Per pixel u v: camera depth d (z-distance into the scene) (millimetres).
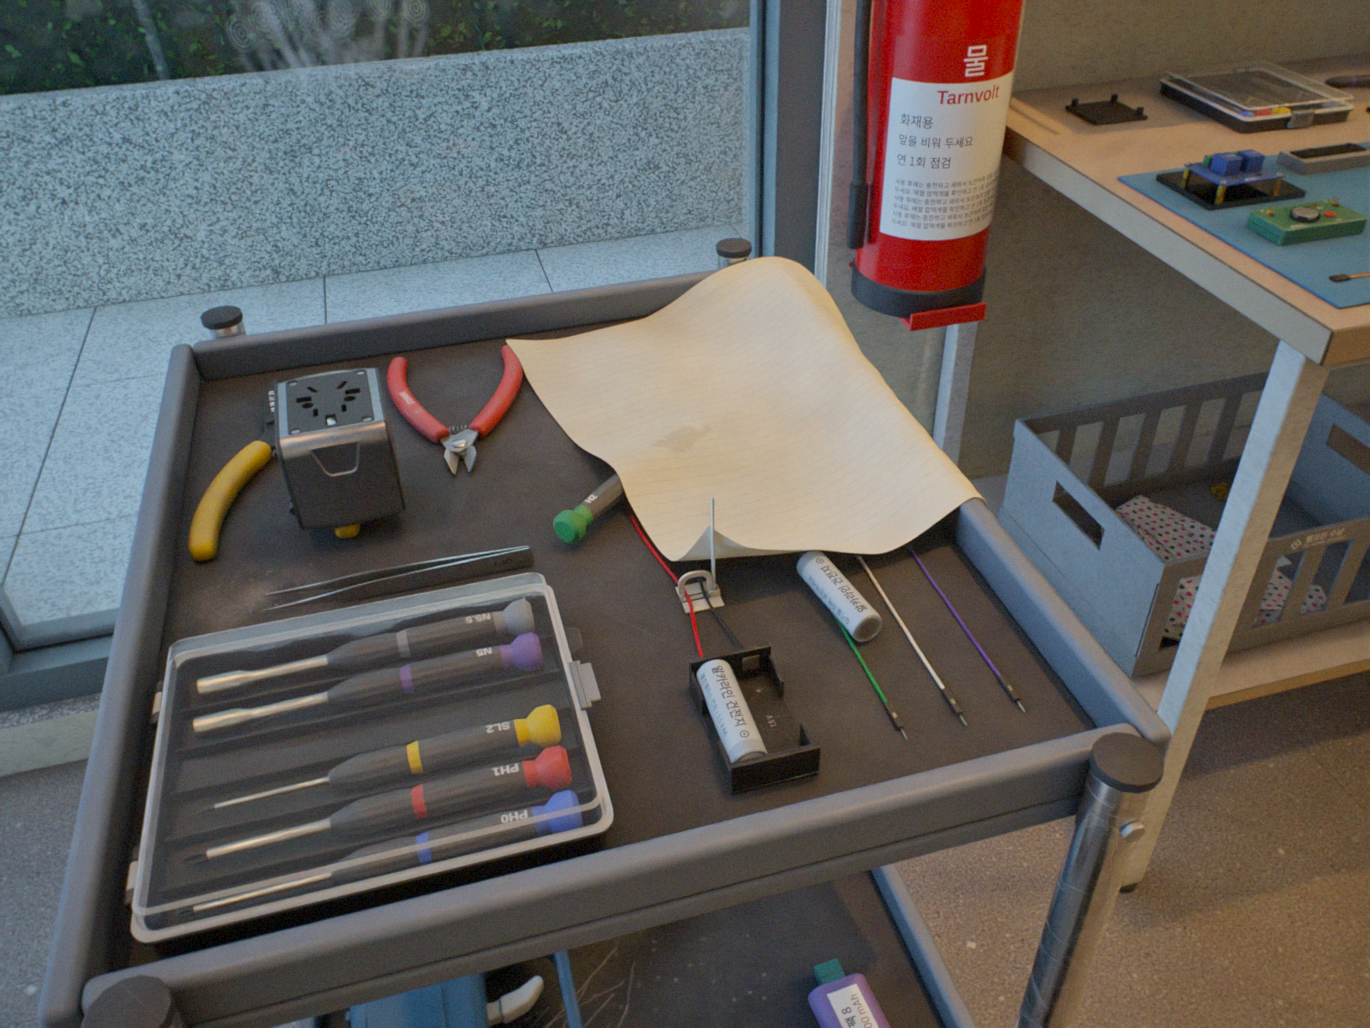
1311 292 856
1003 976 1202
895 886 713
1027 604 467
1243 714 1496
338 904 366
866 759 420
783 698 444
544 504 554
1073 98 1219
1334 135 1142
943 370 1470
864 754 422
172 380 617
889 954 699
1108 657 431
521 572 512
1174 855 1321
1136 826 382
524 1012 651
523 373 660
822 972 675
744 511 545
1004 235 1395
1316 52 1366
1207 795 1390
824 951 701
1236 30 1318
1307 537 1186
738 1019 667
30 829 1382
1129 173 1067
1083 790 396
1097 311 1507
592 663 464
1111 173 1068
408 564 519
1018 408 1569
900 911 702
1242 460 947
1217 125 1174
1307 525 1448
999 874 1304
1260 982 1191
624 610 490
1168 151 1113
